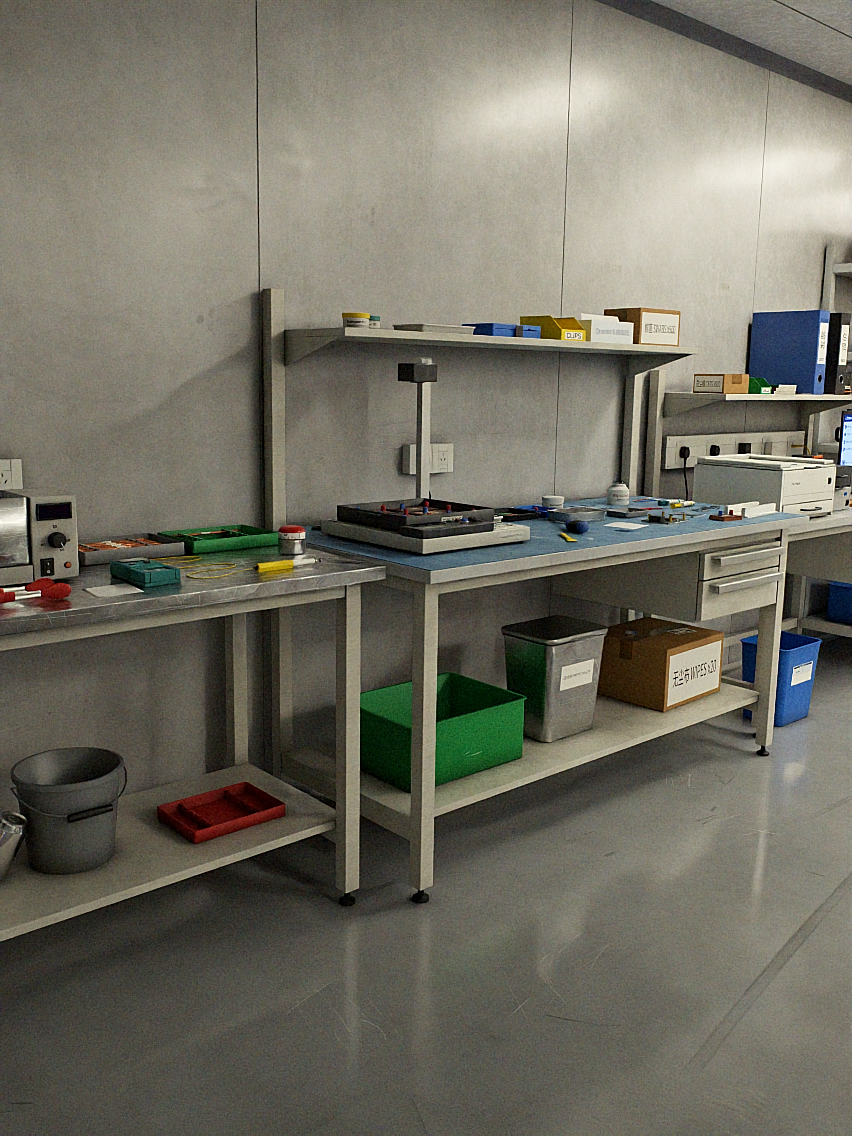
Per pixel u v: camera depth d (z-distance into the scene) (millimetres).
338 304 2781
